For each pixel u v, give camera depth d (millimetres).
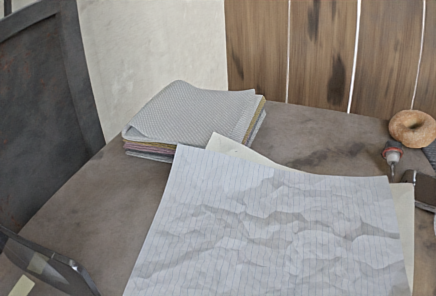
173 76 1176
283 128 529
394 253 311
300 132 517
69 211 390
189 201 395
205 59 1398
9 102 489
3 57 450
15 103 504
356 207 375
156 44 1033
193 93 554
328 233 346
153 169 457
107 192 420
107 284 302
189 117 494
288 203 389
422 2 614
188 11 1178
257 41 847
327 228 352
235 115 493
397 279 282
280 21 794
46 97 578
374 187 397
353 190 399
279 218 370
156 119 484
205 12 1309
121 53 879
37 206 592
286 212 377
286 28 798
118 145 511
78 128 683
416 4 626
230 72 927
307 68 836
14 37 462
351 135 504
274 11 785
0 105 469
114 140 524
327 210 375
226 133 453
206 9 1312
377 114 826
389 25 689
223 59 1585
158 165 464
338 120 543
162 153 467
